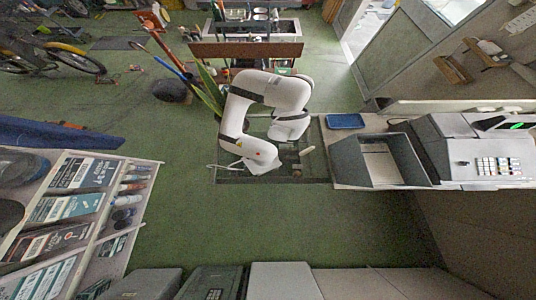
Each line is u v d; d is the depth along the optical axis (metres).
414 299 0.784
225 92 0.475
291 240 1.183
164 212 1.276
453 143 0.454
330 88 1.951
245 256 1.136
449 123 0.481
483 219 0.855
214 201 1.317
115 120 1.719
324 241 1.180
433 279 0.931
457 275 0.975
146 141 1.593
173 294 0.968
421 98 1.182
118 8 2.847
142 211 1.203
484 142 0.454
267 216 1.262
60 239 0.736
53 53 1.645
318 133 0.702
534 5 0.684
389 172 0.447
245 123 0.675
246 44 1.234
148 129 1.662
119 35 2.528
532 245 0.699
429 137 0.502
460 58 0.944
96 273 1.025
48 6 2.066
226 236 1.196
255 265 1.044
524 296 0.723
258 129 1.661
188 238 1.190
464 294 0.813
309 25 2.670
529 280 0.708
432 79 1.103
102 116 1.745
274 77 0.248
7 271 0.721
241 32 2.873
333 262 1.119
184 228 1.222
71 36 2.259
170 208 1.291
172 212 1.276
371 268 1.045
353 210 1.282
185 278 1.077
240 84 0.260
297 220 1.248
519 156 0.450
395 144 0.468
